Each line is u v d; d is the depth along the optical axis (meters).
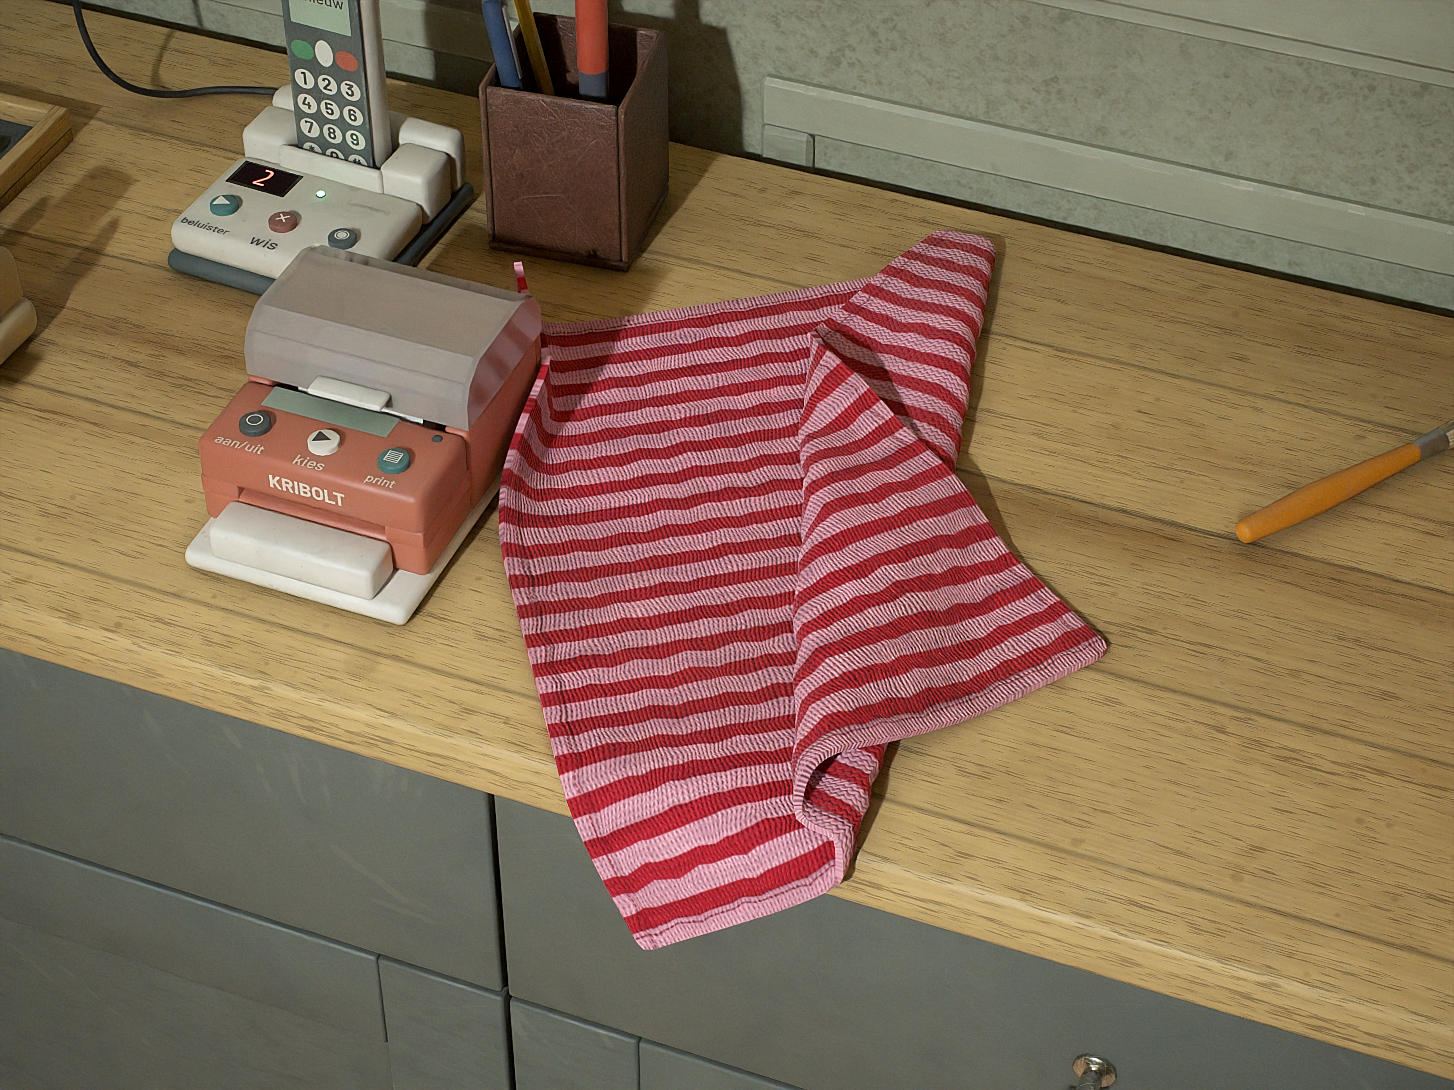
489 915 1.285
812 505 1.278
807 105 1.509
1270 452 1.337
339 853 1.298
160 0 1.641
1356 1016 1.098
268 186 1.442
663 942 1.188
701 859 1.167
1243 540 1.280
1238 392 1.370
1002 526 1.298
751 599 1.255
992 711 1.210
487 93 1.390
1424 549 1.287
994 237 1.464
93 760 1.324
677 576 1.266
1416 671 1.229
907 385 1.353
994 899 1.134
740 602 1.254
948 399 1.343
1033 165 1.480
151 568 1.275
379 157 1.444
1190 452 1.337
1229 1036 1.150
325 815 1.284
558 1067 1.341
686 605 1.252
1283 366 1.385
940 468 1.300
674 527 1.290
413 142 1.454
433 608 1.256
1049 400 1.365
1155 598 1.262
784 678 1.218
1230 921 1.124
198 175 1.502
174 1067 1.485
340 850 1.296
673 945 1.249
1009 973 1.176
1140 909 1.128
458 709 1.209
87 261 1.446
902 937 1.187
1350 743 1.196
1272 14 1.362
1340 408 1.361
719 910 1.172
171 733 1.288
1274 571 1.276
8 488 1.315
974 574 1.262
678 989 1.267
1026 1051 1.204
